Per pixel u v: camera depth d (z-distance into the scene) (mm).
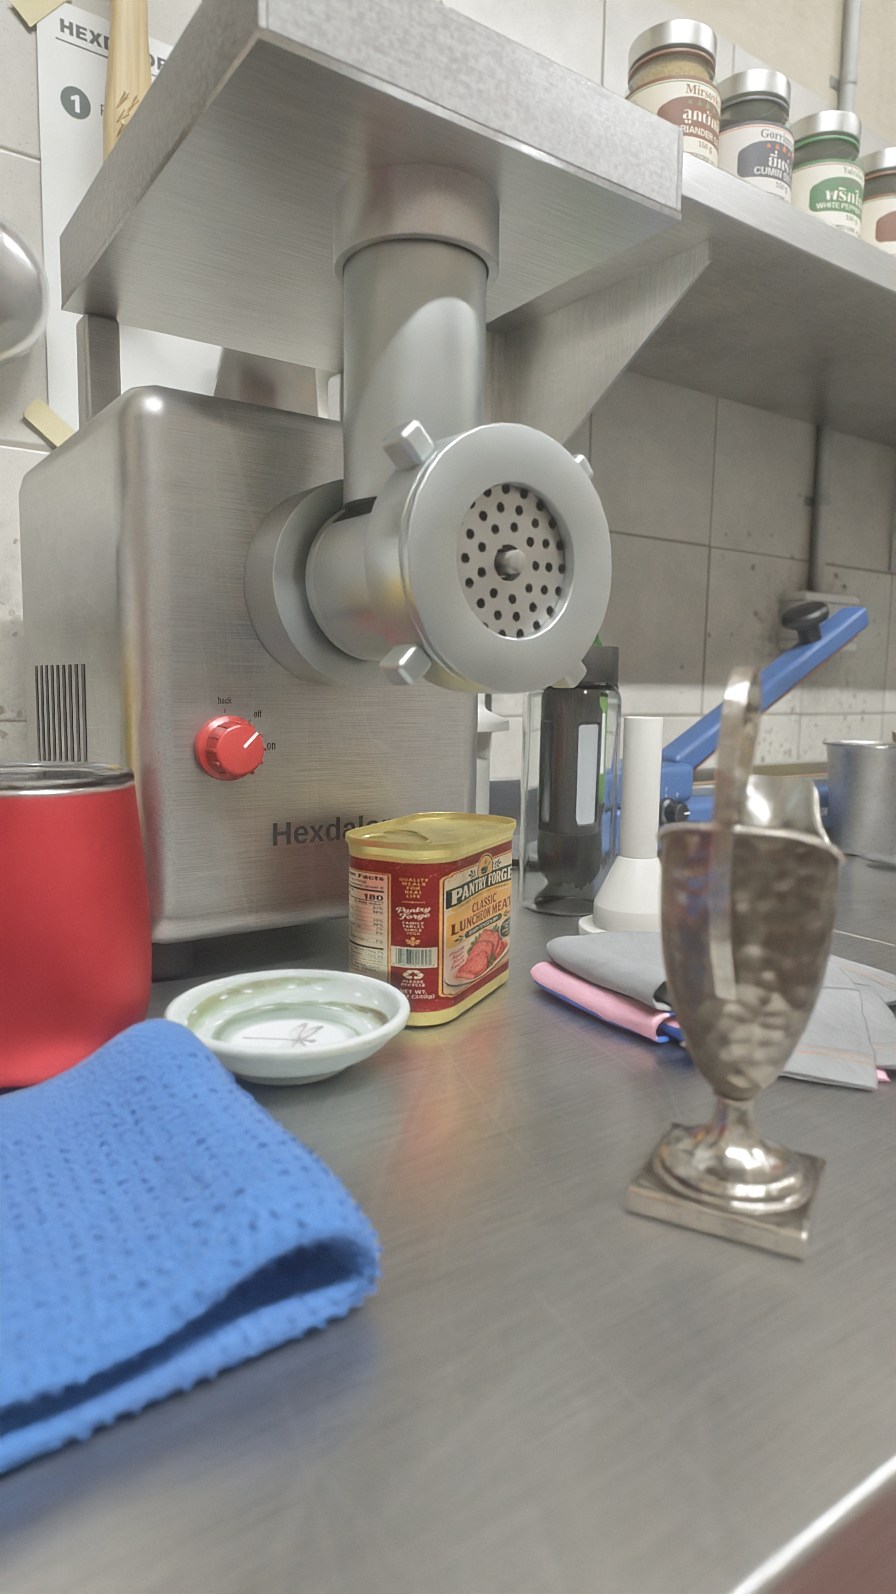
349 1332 221
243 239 431
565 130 371
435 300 380
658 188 402
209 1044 333
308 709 481
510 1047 396
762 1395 203
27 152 663
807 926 252
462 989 428
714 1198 265
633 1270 246
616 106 385
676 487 1071
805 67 1120
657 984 395
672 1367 211
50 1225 228
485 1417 196
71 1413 187
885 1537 184
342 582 401
